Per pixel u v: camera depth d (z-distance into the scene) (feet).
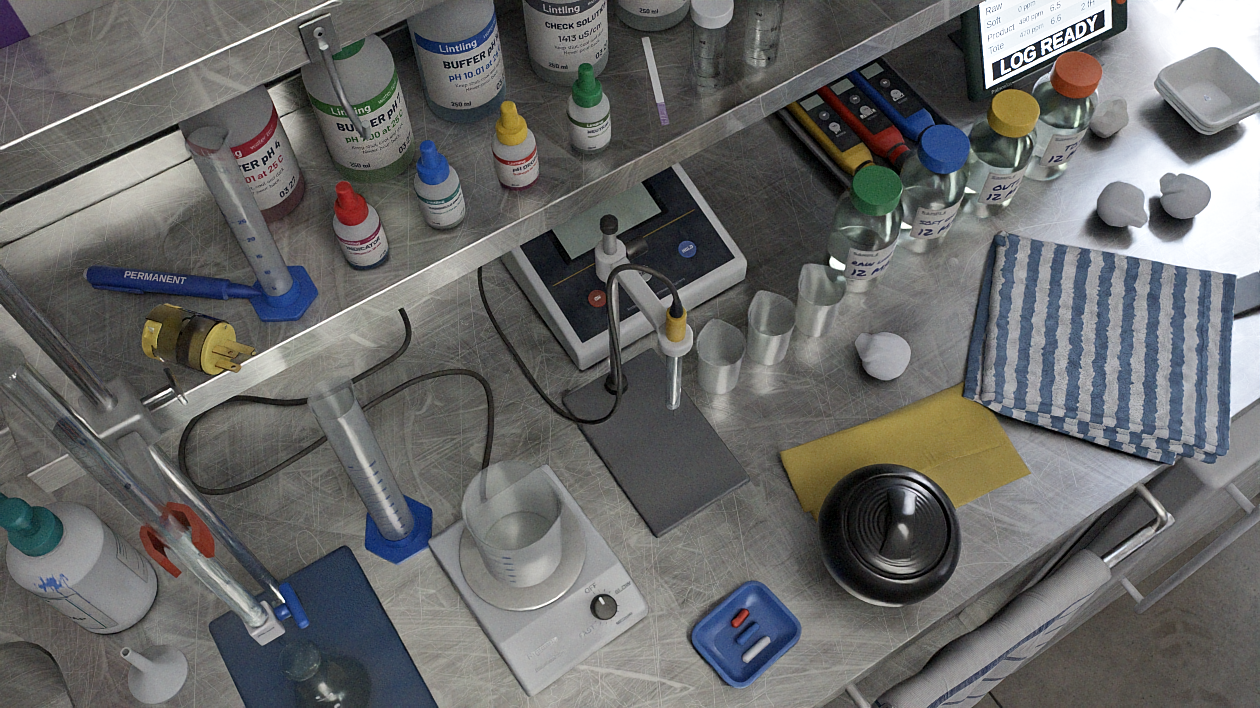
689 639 3.161
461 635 3.175
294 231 2.747
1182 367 3.480
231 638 3.133
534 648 3.032
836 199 3.863
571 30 2.774
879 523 2.993
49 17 1.758
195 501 2.482
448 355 3.597
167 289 2.629
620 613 3.098
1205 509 4.257
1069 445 3.424
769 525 3.316
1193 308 3.575
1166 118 4.010
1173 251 3.747
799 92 3.006
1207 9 4.252
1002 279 3.623
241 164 2.558
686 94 2.934
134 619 3.168
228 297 2.632
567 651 3.052
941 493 3.067
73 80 1.721
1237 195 3.850
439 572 3.262
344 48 2.473
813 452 3.386
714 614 3.147
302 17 1.766
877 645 3.147
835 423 3.468
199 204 2.788
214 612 3.215
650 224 3.632
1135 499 4.152
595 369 3.566
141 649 3.168
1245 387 3.508
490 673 3.124
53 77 1.724
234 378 2.582
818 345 3.597
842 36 3.022
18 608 3.227
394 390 3.520
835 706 5.449
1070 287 3.621
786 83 2.937
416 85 2.960
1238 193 3.854
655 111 2.909
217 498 3.378
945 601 3.203
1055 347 3.519
